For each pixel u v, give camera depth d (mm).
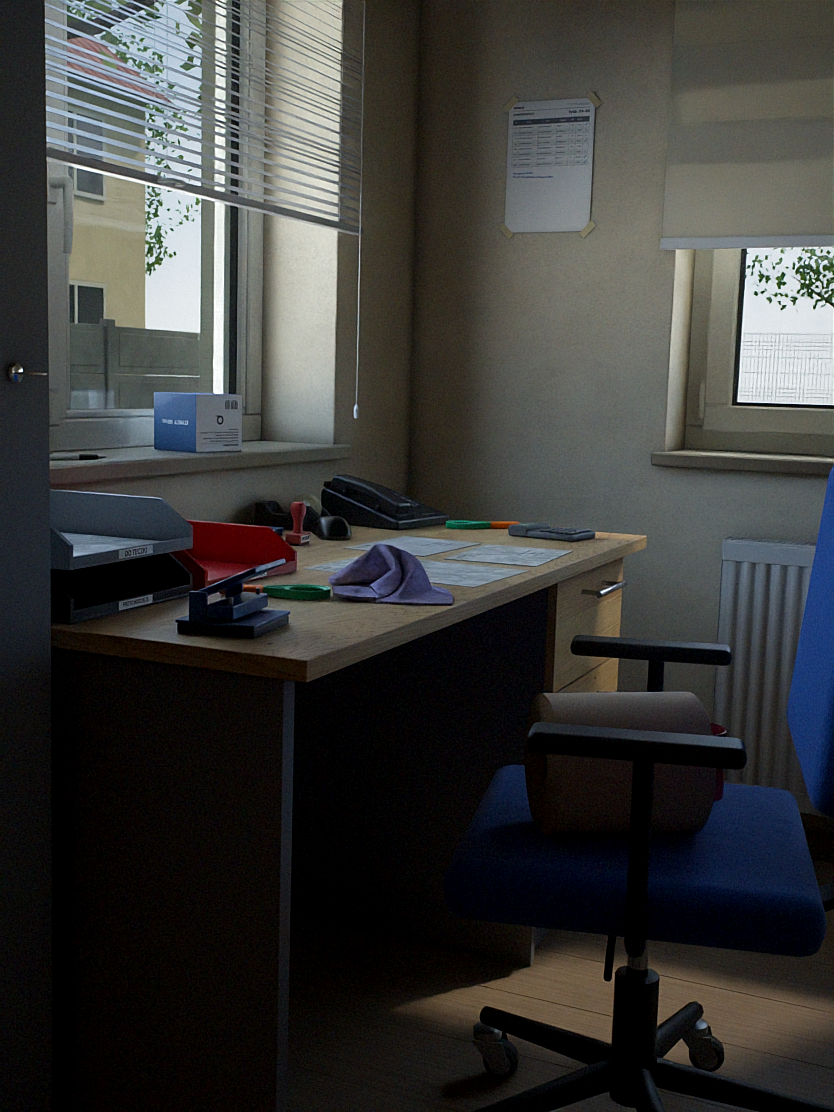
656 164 2989
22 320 1407
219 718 1494
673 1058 2095
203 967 1541
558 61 3058
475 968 2390
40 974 1523
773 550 2871
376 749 2490
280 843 1478
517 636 2346
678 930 1539
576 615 2420
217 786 1505
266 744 1472
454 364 3244
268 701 1465
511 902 1575
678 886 1551
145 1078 1594
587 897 1558
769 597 2891
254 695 1472
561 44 3051
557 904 1564
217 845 1514
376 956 2427
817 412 3062
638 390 3061
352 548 2332
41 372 1441
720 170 2913
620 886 1556
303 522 2575
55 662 1584
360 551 2307
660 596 3091
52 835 1615
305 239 2930
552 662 2326
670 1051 2117
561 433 3149
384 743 2481
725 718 2955
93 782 1580
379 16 2989
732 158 2900
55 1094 1657
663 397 3038
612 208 3041
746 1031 2190
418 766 2456
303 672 1419
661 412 3044
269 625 1558
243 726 1482
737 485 2990
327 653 1457
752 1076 2049
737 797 1883
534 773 1747
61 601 1574
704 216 2938
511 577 2054
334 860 2554
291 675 1425
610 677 2664
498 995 2289
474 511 3264
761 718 2927
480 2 3120
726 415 3149
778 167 2862
